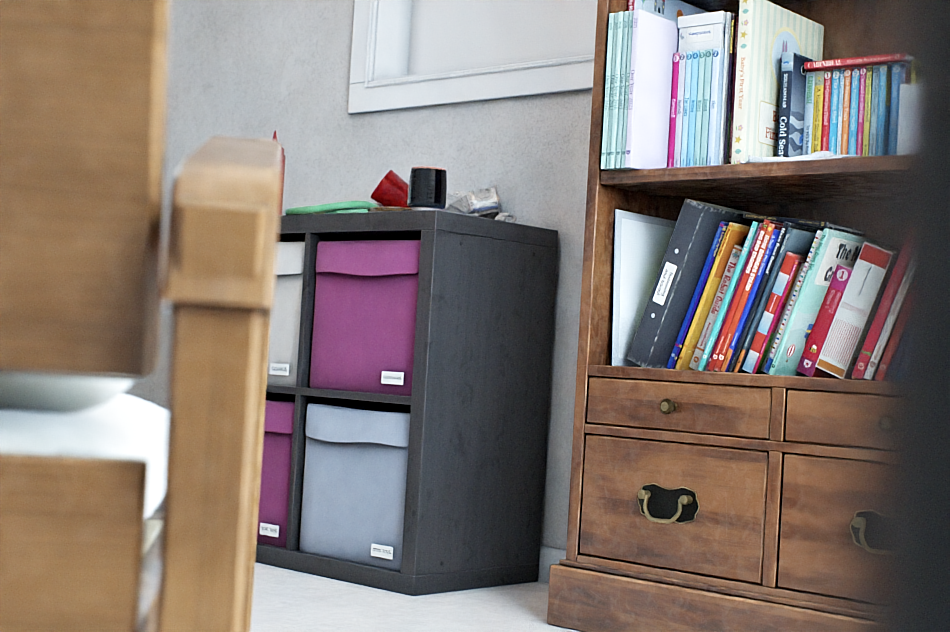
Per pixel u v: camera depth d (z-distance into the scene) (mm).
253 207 800
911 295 87
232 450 823
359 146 3594
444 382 2865
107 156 800
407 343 2893
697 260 2582
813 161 2323
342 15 3668
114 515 834
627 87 2552
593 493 2569
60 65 779
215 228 792
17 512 826
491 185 3289
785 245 2506
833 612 2234
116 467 835
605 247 2628
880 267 92
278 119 3811
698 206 2540
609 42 2583
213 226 792
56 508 829
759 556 2337
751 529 2350
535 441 3083
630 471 2519
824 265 2453
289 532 3071
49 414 929
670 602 2419
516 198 3236
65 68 780
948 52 86
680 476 2449
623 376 2540
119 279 825
